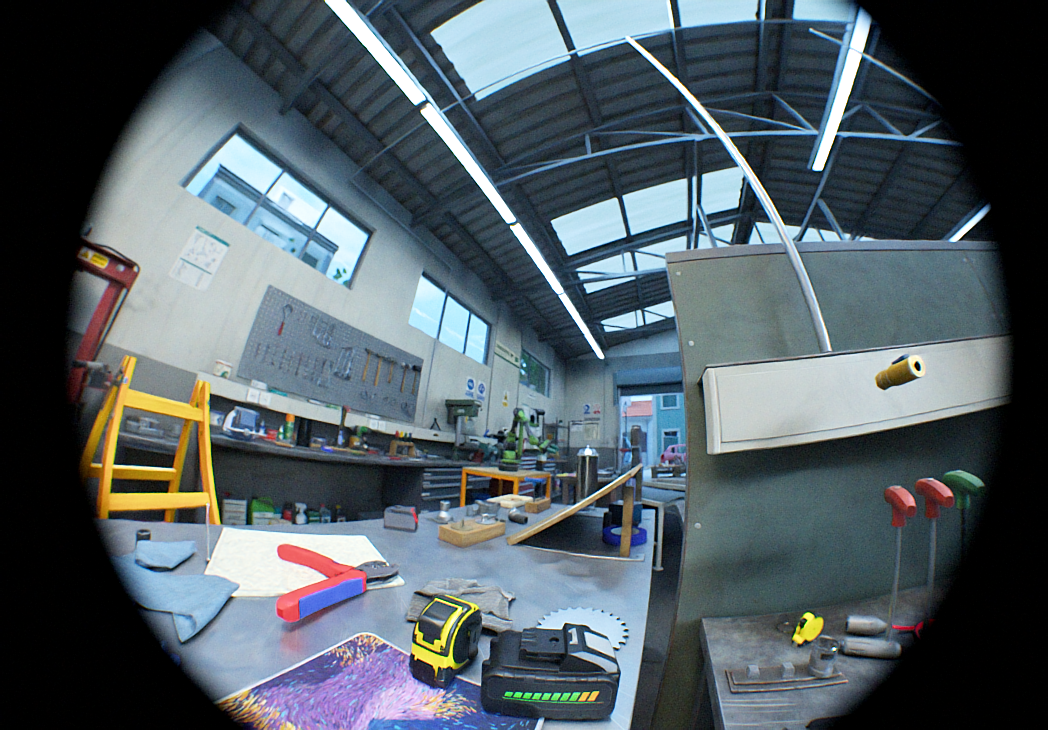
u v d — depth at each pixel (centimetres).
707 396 33.4
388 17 99.2
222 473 104.5
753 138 151.1
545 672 13.3
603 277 394.2
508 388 497.6
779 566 26.0
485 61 157.1
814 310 31.2
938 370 15.6
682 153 256.4
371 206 242.0
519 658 14.6
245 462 122.1
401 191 272.3
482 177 221.5
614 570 43.1
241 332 130.0
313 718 6.1
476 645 18.0
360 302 236.0
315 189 184.0
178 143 62.9
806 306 36.3
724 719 9.2
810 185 237.0
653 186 306.4
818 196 172.7
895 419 18.4
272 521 113.3
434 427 319.5
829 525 24.3
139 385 62.5
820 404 24.7
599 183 303.7
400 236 284.1
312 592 18.4
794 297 37.8
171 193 69.4
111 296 39.4
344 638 15.9
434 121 162.2
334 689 9.3
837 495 25.3
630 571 41.9
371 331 247.8
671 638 29.0
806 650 13.1
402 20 106.1
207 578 12.9
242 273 128.4
